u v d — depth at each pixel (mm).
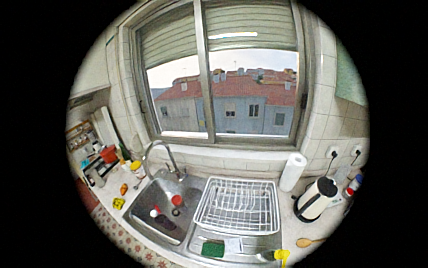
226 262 231
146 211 530
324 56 261
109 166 780
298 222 323
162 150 741
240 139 691
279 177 606
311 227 269
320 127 417
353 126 330
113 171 685
